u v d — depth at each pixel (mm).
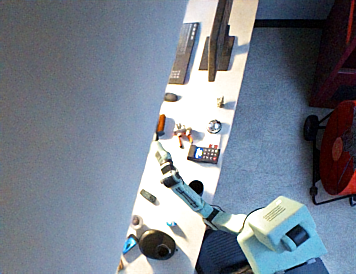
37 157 142
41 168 147
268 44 2333
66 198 180
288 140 2200
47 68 130
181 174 1558
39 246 165
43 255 172
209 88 1542
